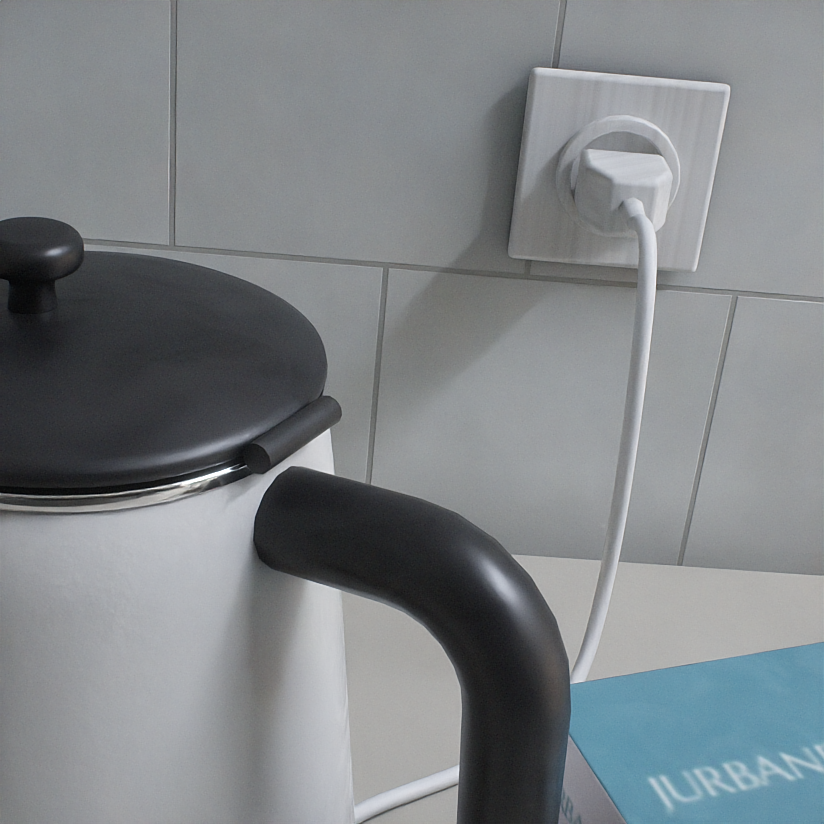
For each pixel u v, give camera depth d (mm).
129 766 311
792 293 608
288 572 314
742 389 629
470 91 566
